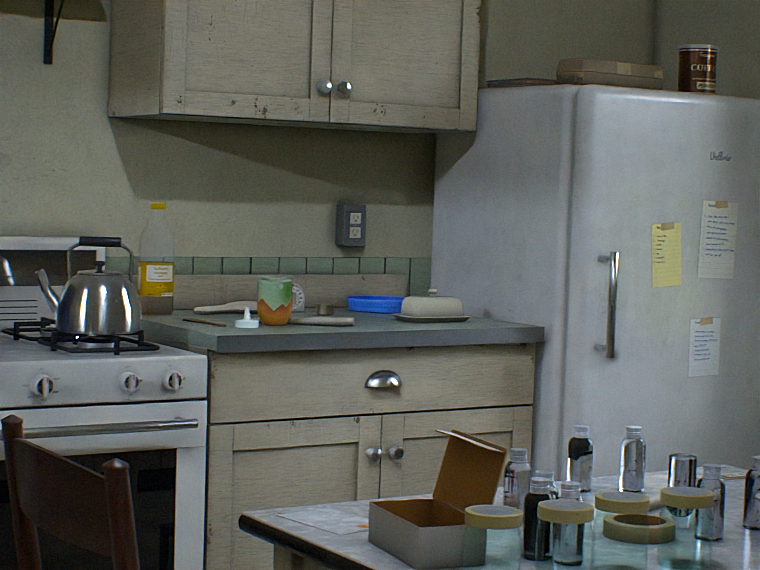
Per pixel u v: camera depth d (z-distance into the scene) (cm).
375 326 372.4
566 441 384.9
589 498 250.4
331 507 236.9
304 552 214.7
